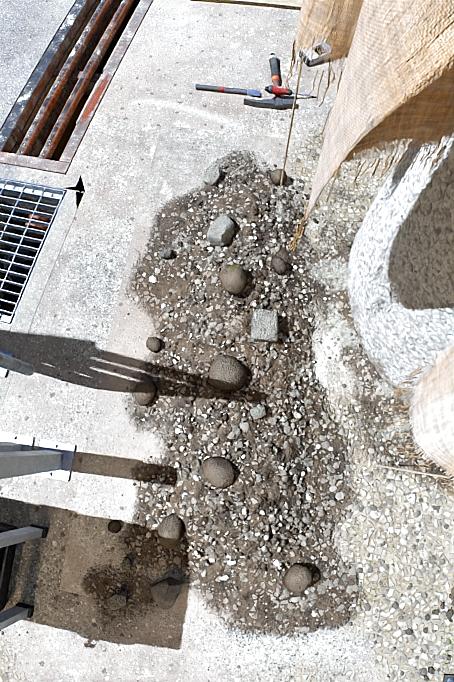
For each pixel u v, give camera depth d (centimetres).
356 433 119.3
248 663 104.2
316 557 110.6
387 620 106.7
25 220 140.3
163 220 137.3
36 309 130.3
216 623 107.1
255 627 106.7
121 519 114.1
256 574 108.6
